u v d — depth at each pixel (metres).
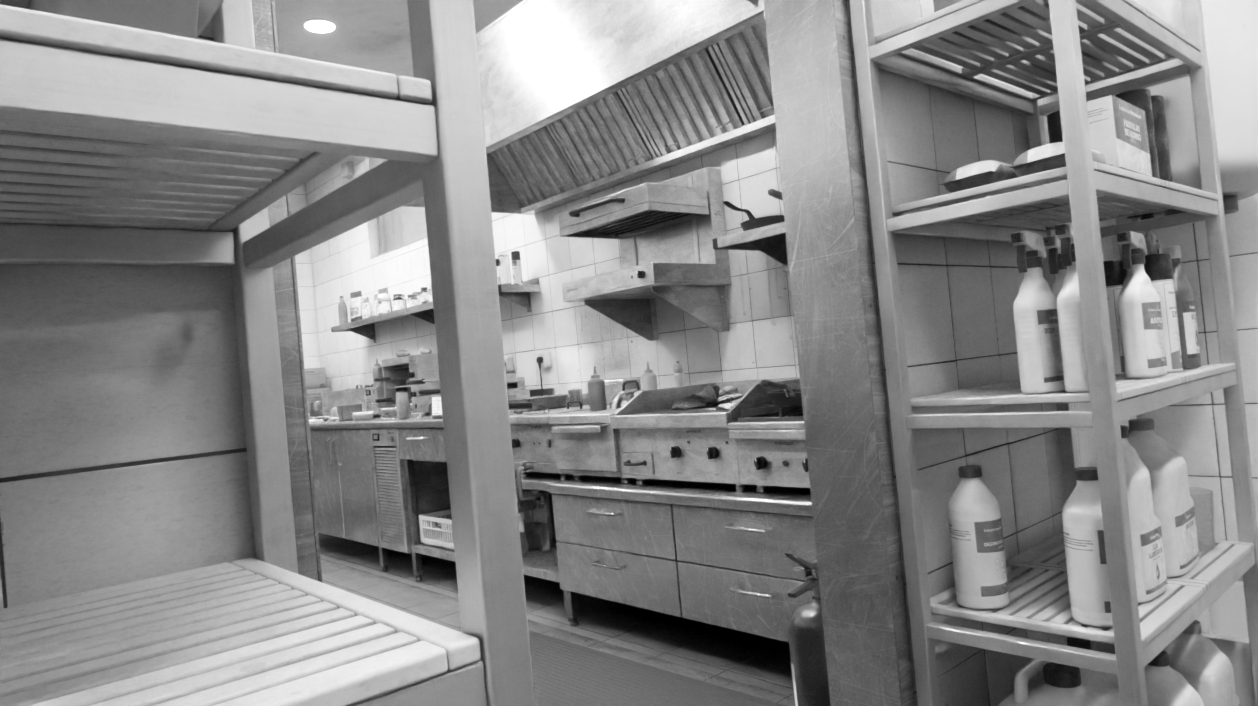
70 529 0.691
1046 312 1.370
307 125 0.425
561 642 3.209
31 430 0.679
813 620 1.720
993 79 1.938
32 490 0.676
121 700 0.416
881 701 1.512
